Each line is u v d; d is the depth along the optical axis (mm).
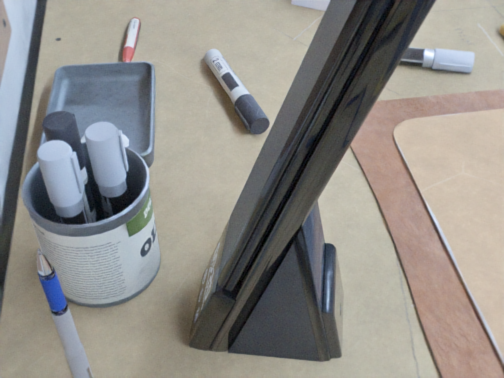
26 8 813
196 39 765
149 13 806
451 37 767
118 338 481
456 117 653
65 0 827
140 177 489
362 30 286
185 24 788
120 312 497
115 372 461
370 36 287
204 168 609
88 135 432
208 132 646
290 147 336
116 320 491
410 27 279
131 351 473
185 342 478
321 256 447
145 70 700
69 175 427
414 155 614
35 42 844
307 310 425
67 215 450
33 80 807
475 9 812
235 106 658
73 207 447
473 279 511
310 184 348
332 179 599
